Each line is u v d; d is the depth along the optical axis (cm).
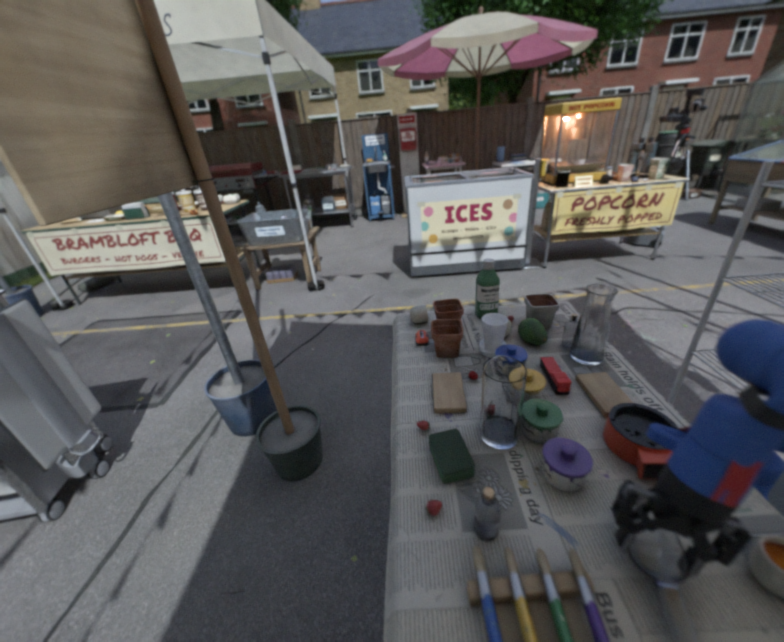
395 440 73.2
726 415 37.5
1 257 398.6
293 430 144.4
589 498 57.8
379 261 385.1
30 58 54.2
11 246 409.9
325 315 278.7
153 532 130.6
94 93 65.2
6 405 116.1
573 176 304.2
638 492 44.7
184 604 109.1
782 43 676.2
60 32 59.4
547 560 47.3
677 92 518.9
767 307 235.9
